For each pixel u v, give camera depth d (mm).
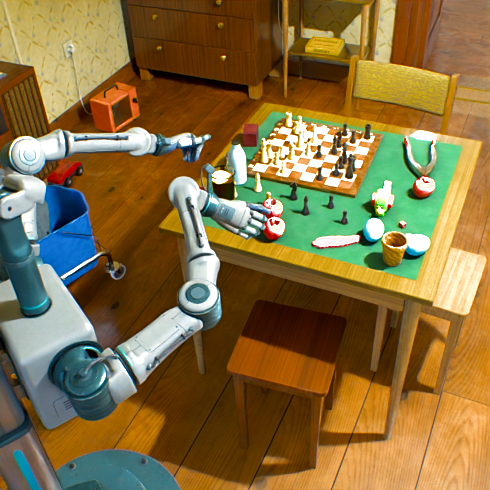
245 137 2224
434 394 2302
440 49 4501
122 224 3159
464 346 2461
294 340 1947
